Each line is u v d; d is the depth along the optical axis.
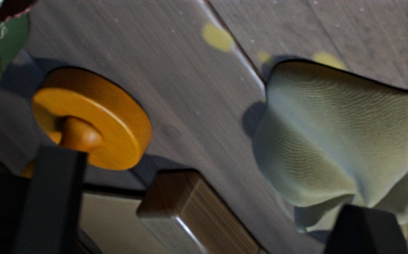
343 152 0.365
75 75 0.453
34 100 0.469
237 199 0.491
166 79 0.430
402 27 0.335
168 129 0.465
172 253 0.503
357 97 0.362
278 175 0.396
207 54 0.401
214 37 0.388
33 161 0.447
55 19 0.432
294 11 0.354
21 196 0.115
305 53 0.371
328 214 0.418
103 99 0.446
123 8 0.401
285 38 0.369
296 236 0.494
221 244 0.492
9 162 0.585
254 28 0.373
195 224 0.478
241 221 0.508
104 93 0.448
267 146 0.403
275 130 0.399
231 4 0.367
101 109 0.445
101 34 0.425
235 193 0.487
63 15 0.426
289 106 0.377
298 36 0.365
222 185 0.486
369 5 0.334
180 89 0.432
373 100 0.361
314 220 0.399
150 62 0.425
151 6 0.391
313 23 0.355
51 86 0.453
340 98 0.363
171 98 0.441
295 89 0.370
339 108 0.362
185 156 0.479
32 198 0.108
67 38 0.440
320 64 0.371
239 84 0.408
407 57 0.346
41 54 0.463
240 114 0.426
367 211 0.126
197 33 0.392
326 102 0.364
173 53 0.411
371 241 0.119
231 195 0.490
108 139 0.466
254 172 0.461
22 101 0.512
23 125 0.535
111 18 0.411
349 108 0.361
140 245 0.578
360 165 0.360
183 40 0.400
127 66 0.436
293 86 0.370
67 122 0.463
